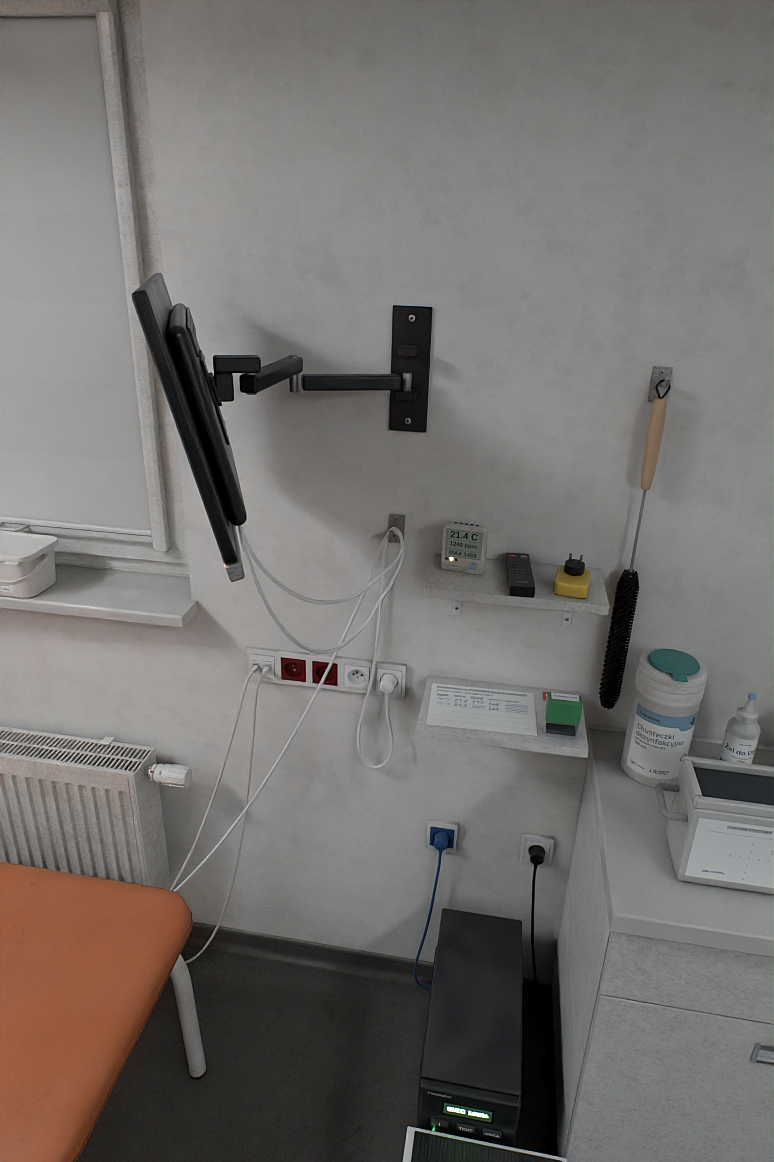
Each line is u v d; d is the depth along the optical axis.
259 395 1.394
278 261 1.293
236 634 1.614
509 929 1.698
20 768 1.698
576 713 1.349
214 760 1.765
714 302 1.203
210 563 1.555
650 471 1.286
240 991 1.892
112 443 1.576
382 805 1.732
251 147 1.229
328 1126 1.606
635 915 1.108
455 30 1.119
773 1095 1.229
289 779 1.749
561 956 1.702
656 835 1.263
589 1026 1.268
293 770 1.736
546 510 1.387
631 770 1.395
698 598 1.404
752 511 1.324
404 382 1.296
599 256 1.205
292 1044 1.770
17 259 1.455
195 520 1.521
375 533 1.464
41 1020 1.254
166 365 0.770
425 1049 1.436
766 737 1.495
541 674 1.525
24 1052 1.203
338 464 1.421
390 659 1.572
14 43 1.305
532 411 1.320
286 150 1.222
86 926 1.429
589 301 1.234
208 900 1.959
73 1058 1.199
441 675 1.567
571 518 1.385
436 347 1.305
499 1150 1.369
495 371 1.304
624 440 1.313
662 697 1.302
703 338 1.227
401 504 1.431
